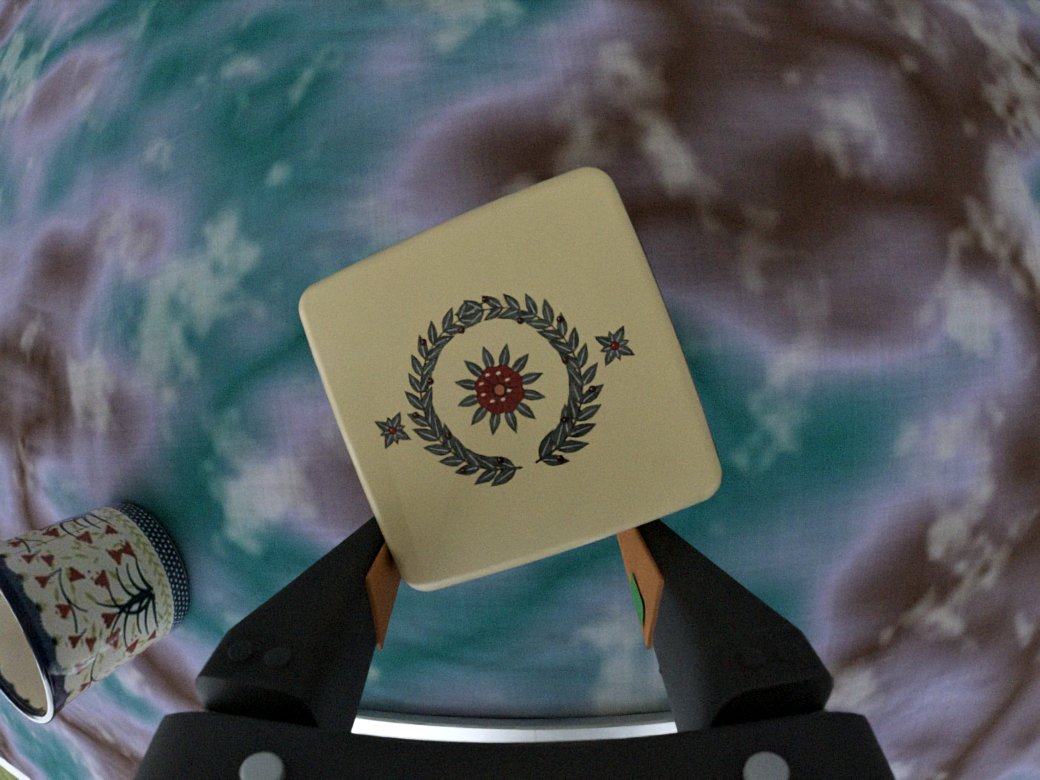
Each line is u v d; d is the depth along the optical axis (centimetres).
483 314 9.9
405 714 21.9
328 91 20.3
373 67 20.0
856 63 17.0
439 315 10.1
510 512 10.1
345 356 10.3
